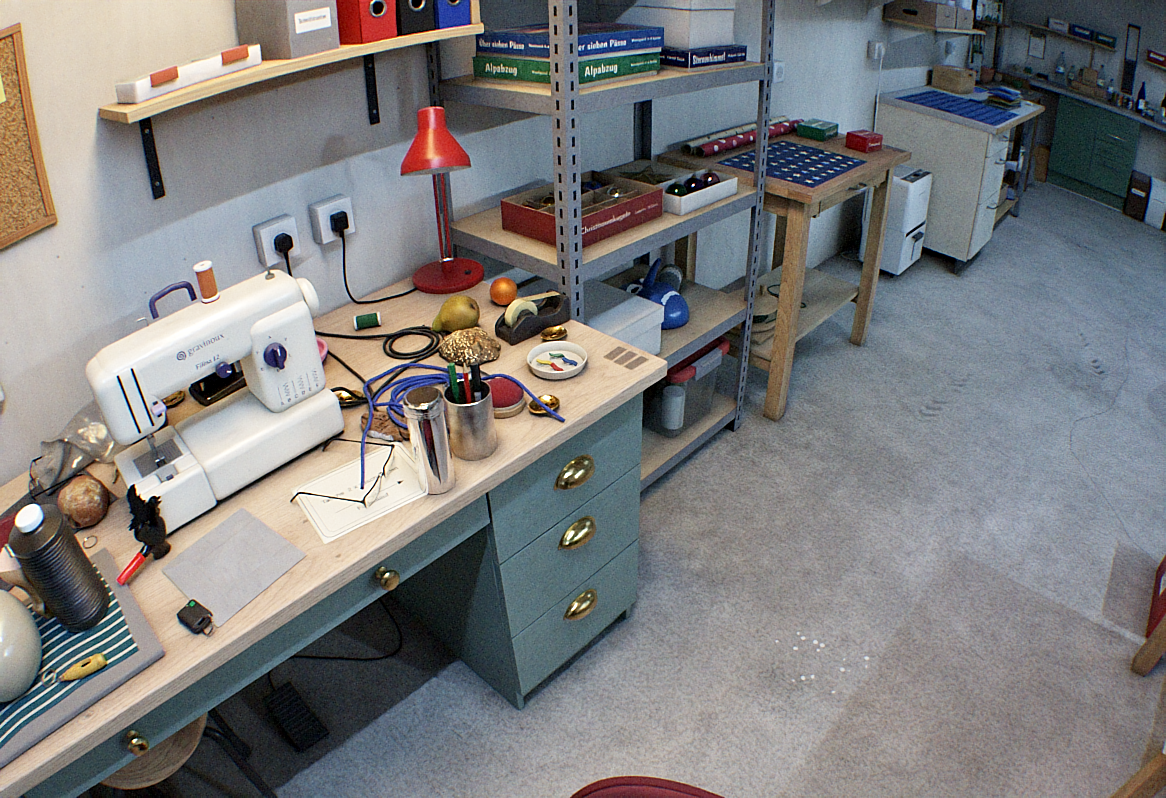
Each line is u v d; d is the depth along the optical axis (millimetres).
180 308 1302
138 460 983
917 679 1595
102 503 982
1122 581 1771
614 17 1643
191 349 927
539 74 1364
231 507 1027
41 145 927
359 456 1131
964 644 1666
